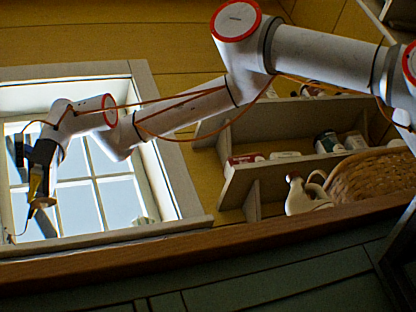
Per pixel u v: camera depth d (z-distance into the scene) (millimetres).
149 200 1779
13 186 1646
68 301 751
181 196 1627
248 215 1643
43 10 2091
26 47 1903
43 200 1046
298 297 881
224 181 1747
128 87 1986
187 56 2153
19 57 1855
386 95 885
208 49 2231
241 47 1016
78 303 755
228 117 1747
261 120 1829
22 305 721
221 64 2185
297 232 937
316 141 1850
